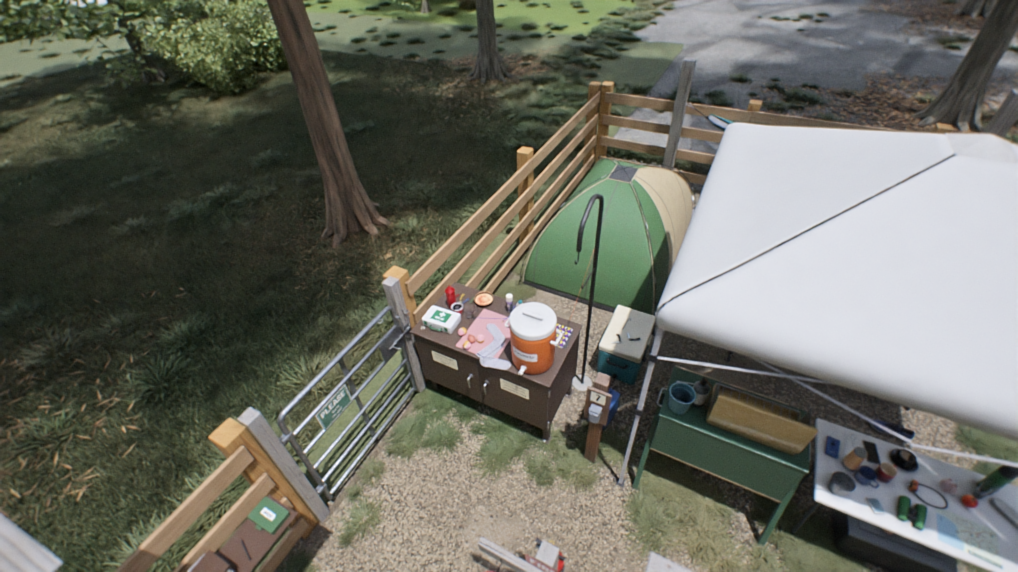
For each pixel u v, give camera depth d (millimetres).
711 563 3147
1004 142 2288
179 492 3589
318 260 5815
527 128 8457
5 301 5394
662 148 6678
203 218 6614
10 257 6101
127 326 5018
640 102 6430
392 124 9020
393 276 3517
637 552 3199
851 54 11450
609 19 14563
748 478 2992
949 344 1939
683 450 3134
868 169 2489
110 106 10303
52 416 4123
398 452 3828
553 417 3726
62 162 8235
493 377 3540
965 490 2741
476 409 4129
